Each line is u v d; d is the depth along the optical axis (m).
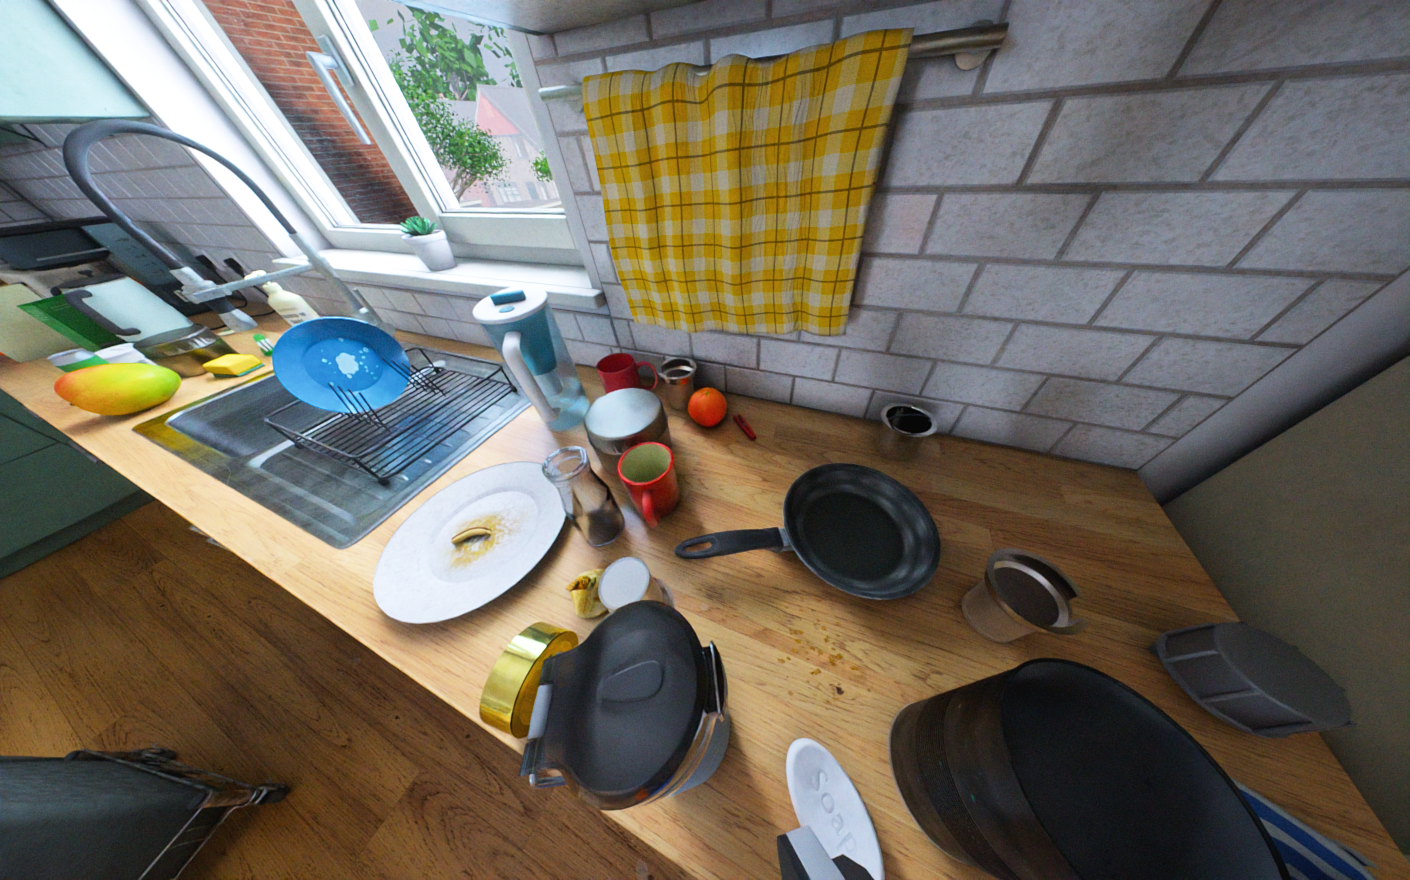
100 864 0.662
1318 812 0.263
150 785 0.771
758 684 0.343
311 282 1.086
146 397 0.777
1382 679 0.300
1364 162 0.275
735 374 0.680
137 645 1.235
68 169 0.530
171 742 1.020
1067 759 0.227
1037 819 0.147
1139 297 0.380
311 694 1.092
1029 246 0.386
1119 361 0.427
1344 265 0.313
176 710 1.080
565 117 0.476
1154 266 0.361
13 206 1.556
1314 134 0.275
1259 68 0.265
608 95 0.381
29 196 1.536
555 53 0.431
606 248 0.595
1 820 0.572
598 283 0.660
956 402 0.547
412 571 0.444
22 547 1.469
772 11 0.340
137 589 1.402
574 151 0.503
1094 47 0.286
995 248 0.398
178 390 0.868
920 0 0.303
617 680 0.150
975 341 0.474
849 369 0.577
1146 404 0.447
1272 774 0.279
